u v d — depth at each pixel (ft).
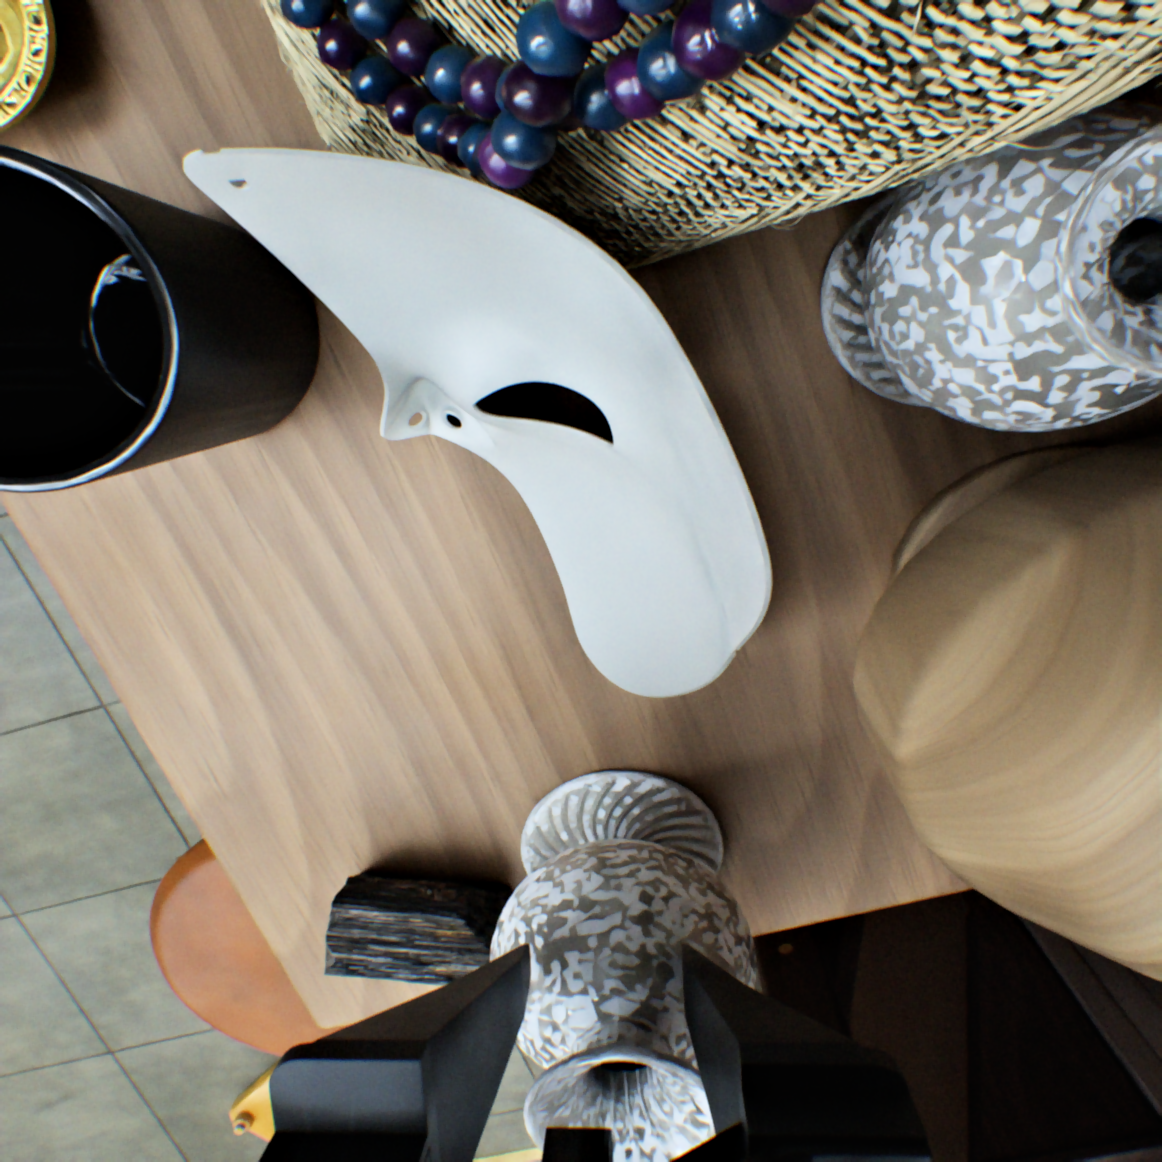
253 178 0.546
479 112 0.534
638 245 0.643
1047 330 0.581
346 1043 0.551
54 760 4.387
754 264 0.878
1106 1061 3.131
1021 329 0.587
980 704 0.566
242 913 2.870
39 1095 5.109
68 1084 5.075
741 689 1.027
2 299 0.779
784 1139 0.487
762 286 0.884
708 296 0.889
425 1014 0.599
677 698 1.033
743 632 0.645
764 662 1.015
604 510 0.885
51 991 4.860
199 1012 3.029
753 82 0.425
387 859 1.117
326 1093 0.541
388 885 1.040
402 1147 0.532
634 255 0.661
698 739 1.049
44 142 0.862
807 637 1.003
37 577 4.076
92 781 4.419
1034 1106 3.049
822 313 0.880
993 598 0.589
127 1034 4.943
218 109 0.848
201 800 1.097
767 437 0.932
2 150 0.575
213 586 1.005
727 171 0.500
